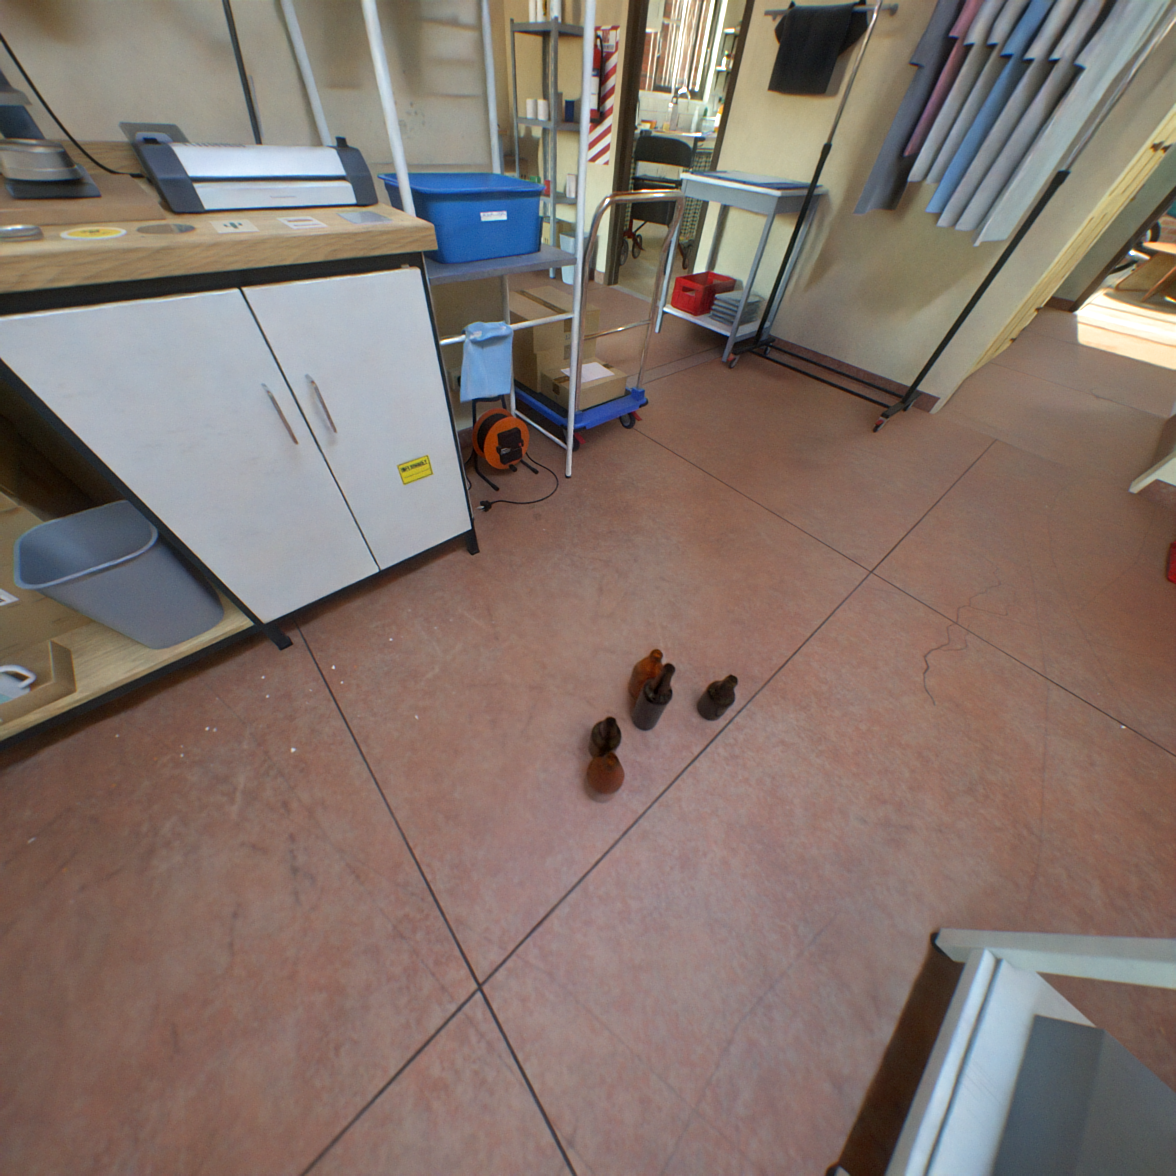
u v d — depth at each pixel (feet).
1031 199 5.309
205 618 3.087
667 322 9.942
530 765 3.135
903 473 6.167
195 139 2.842
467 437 5.785
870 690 3.737
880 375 7.879
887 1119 2.117
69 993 2.226
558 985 2.364
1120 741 3.563
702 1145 2.028
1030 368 9.426
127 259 1.736
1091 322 12.302
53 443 3.287
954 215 5.248
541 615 4.054
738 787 3.124
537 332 5.376
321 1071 2.105
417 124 3.517
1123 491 6.220
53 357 1.790
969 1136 1.785
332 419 2.678
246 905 2.507
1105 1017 2.418
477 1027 2.238
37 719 2.694
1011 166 4.822
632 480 5.623
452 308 4.622
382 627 3.852
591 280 11.915
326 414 2.540
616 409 5.839
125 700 3.265
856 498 5.673
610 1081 2.143
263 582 3.064
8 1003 2.189
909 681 3.824
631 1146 2.013
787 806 3.059
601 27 8.645
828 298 7.922
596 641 3.897
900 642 4.111
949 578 4.754
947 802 3.147
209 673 3.454
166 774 2.942
